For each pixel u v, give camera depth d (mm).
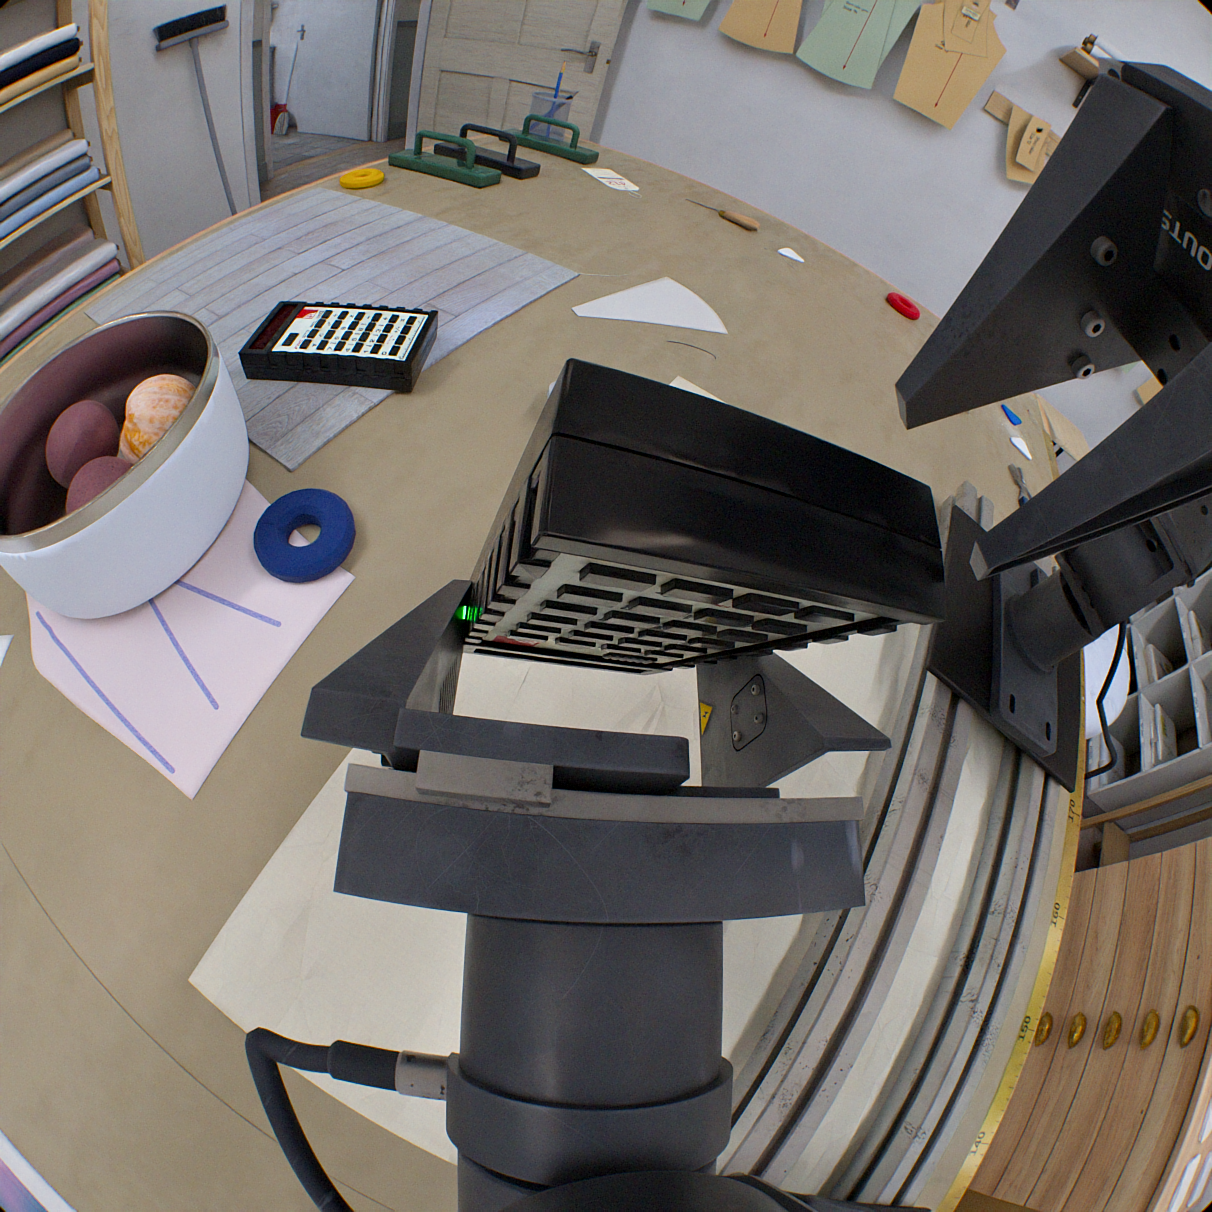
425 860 79
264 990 182
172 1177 100
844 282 712
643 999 76
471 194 586
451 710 163
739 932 250
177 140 976
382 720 90
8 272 687
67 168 540
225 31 746
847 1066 187
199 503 242
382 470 337
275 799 230
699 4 1086
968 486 435
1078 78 642
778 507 78
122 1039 137
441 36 1428
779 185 1650
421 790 83
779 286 624
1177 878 681
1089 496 63
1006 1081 213
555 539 67
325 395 353
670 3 1118
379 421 356
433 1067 80
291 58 2388
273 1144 138
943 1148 159
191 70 785
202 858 204
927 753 283
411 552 314
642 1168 56
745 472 77
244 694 249
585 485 68
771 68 1257
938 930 268
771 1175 151
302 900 210
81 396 246
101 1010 140
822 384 516
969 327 84
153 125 843
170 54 662
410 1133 163
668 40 1307
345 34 2045
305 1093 160
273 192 2219
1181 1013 433
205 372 223
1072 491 67
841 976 211
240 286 401
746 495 77
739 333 524
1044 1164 444
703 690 183
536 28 1323
